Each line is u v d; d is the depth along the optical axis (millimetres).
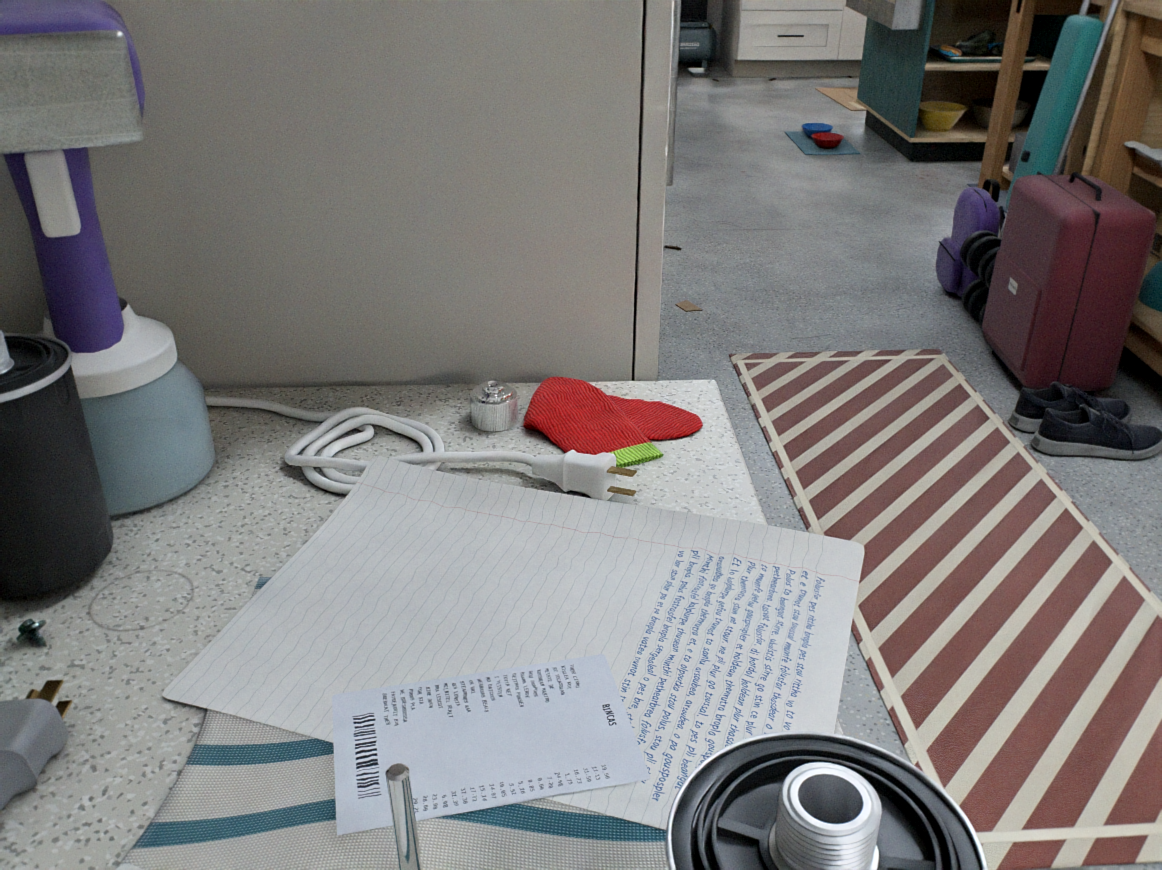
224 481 652
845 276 3472
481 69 691
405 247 747
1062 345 2579
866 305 3251
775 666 503
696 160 4757
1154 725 1686
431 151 715
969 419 2591
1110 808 1539
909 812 275
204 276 750
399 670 501
